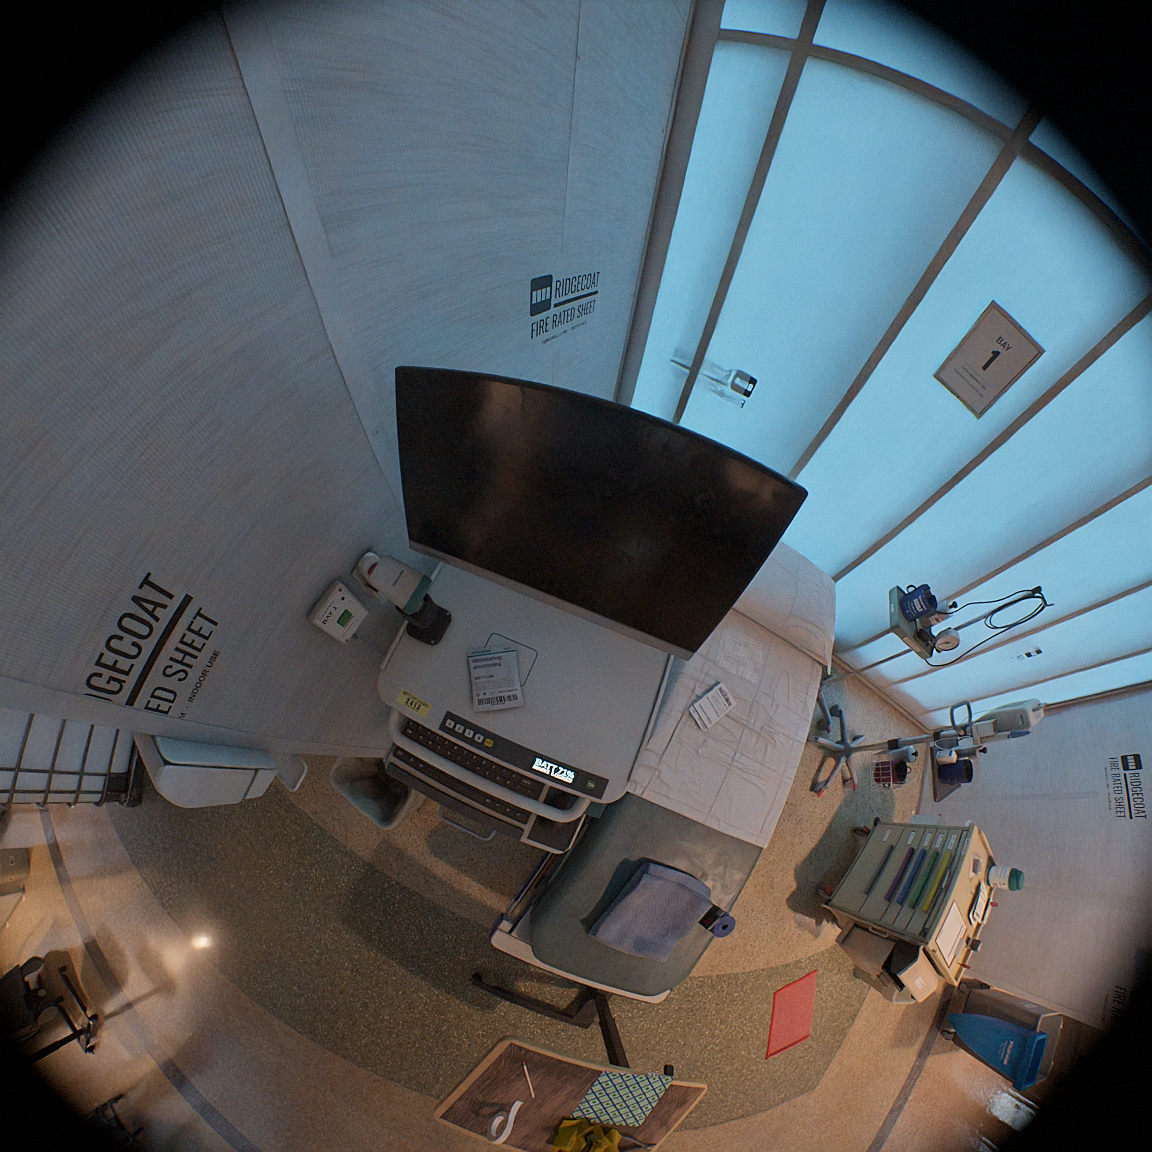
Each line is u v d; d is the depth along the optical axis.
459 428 0.362
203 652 0.294
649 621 0.476
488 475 0.399
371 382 0.365
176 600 0.234
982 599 0.771
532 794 0.704
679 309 0.861
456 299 0.381
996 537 0.585
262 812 1.250
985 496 0.548
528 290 0.490
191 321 0.114
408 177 0.162
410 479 0.443
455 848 1.349
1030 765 0.617
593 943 0.718
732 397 1.062
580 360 0.874
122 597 0.161
